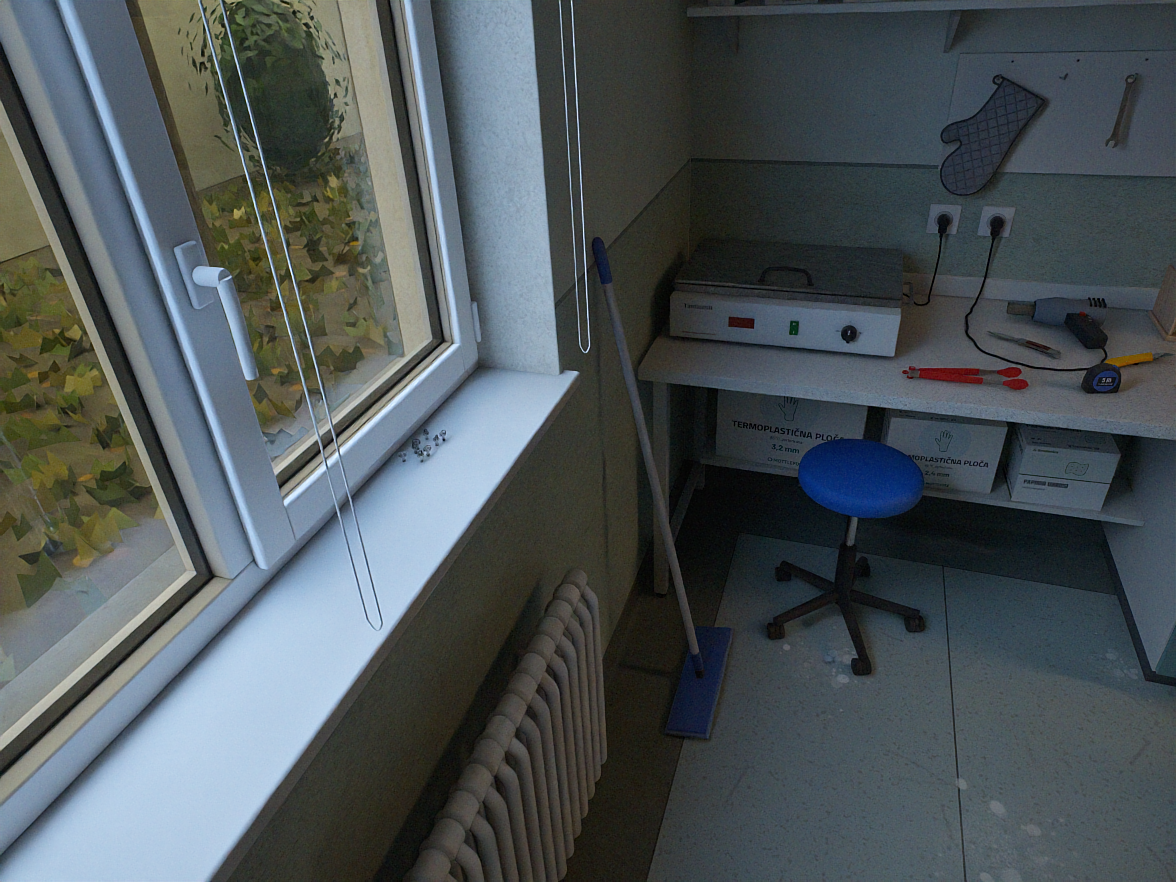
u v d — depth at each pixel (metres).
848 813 1.905
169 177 0.818
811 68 2.230
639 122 1.880
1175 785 1.938
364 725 1.032
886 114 2.231
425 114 1.273
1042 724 2.096
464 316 1.481
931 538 2.750
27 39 0.690
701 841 1.860
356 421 1.250
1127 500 2.376
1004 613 2.437
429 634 1.175
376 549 1.134
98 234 0.779
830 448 2.247
